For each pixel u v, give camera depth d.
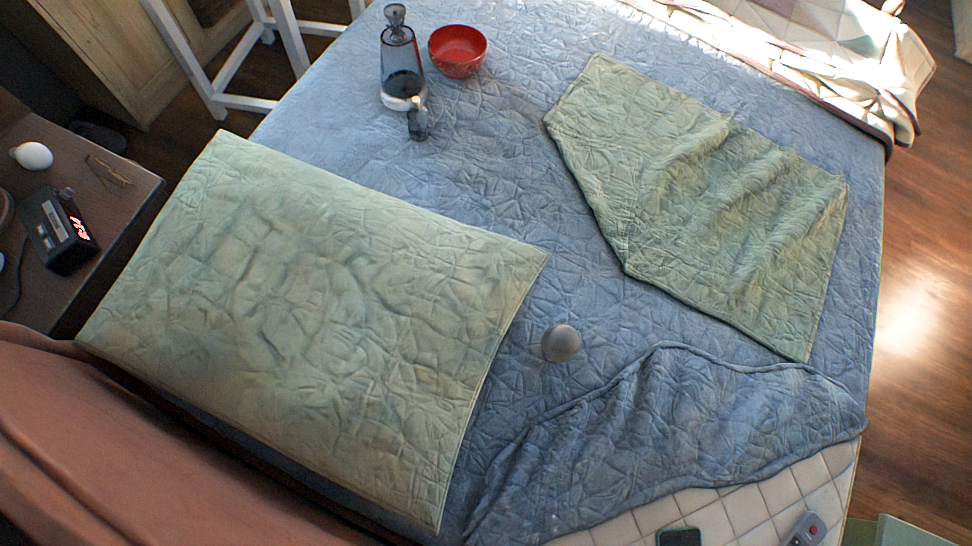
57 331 0.719
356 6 1.501
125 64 1.356
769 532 0.682
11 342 0.548
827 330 0.827
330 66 0.951
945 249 1.696
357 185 0.741
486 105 0.942
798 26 1.072
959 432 1.402
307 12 1.840
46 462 0.304
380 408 0.590
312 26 1.625
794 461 0.715
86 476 0.333
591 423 0.710
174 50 1.253
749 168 0.933
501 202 0.860
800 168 0.958
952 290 1.623
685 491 0.700
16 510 0.263
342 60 0.962
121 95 1.393
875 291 0.875
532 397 0.740
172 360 0.592
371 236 0.666
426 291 0.649
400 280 0.646
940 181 1.840
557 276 0.819
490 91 0.957
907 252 1.666
